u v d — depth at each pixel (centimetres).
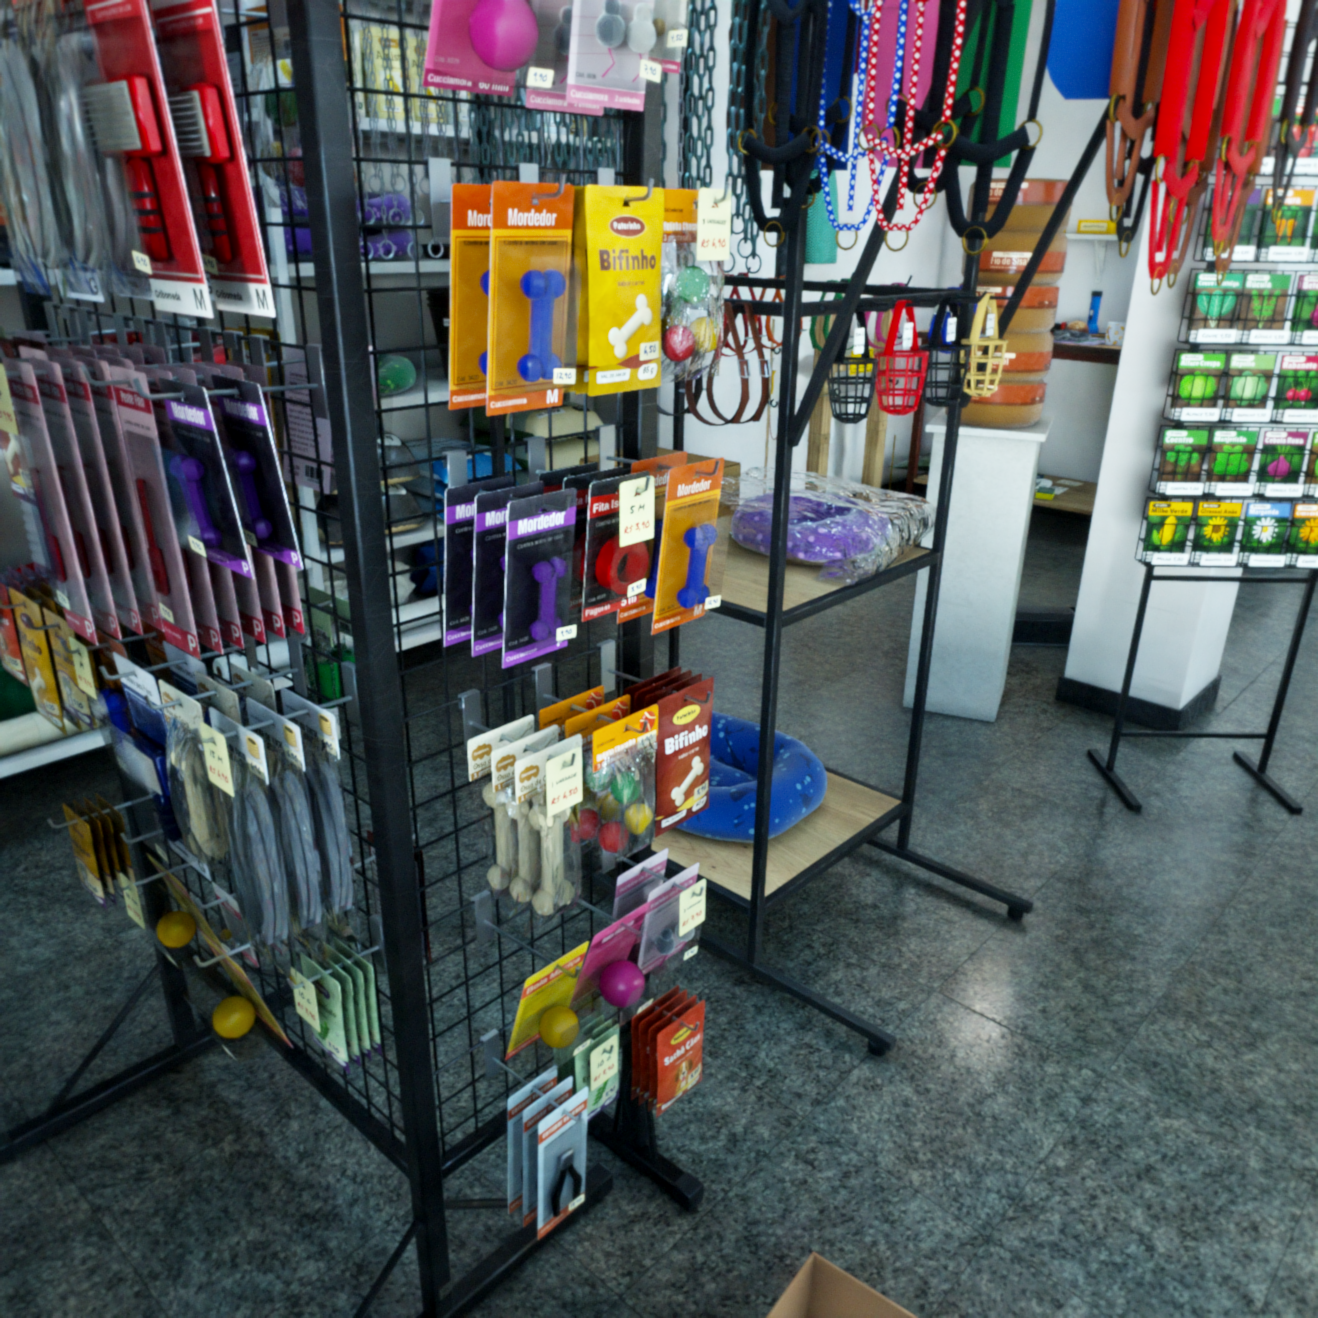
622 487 98.1
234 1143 162.4
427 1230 127.1
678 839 214.0
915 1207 153.8
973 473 281.2
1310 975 202.8
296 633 296.1
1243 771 278.4
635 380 97.4
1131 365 279.0
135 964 200.6
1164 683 296.4
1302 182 246.3
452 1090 172.9
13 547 251.8
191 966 161.3
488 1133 131.6
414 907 110.9
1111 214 123.7
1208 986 199.4
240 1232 148.3
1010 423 275.3
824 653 349.7
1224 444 240.2
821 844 213.1
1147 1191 156.9
